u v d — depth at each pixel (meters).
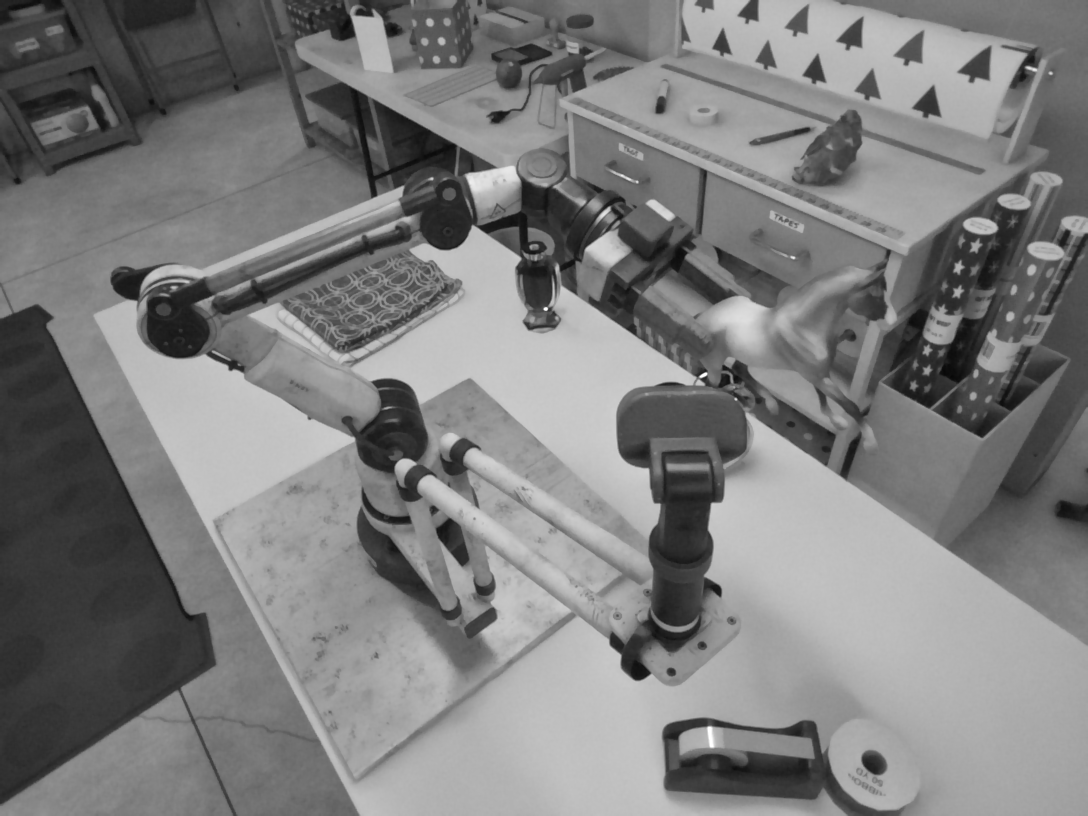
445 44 2.083
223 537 0.998
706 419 0.366
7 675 1.666
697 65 1.643
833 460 1.466
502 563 0.933
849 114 1.192
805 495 0.988
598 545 0.505
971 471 1.302
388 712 0.808
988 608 0.853
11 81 3.300
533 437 1.083
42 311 2.731
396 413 0.788
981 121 1.215
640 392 0.373
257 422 1.176
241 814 1.431
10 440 2.219
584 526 0.517
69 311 2.721
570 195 0.656
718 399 0.365
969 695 0.785
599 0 2.092
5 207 3.367
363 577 0.935
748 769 0.730
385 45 2.087
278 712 1.570
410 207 0.602
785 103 1.466
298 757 1.499
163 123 3.919
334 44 2.360
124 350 1.340
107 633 1.726
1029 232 1.228
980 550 1.709
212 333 0.655
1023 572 1.661
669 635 0.431
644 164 1.471
